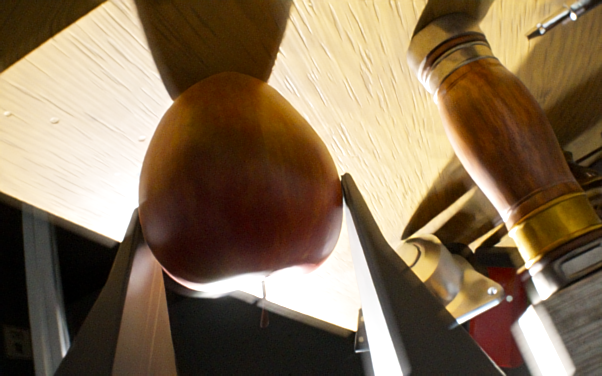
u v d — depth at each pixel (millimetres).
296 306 409
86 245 1964
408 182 262
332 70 161
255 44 140
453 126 145
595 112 266
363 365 1758
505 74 141
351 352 1789
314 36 145
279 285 343
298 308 417
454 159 256
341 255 331
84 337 114
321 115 182
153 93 143
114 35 120
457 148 147
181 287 2127
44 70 121
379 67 168
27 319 1790
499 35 173
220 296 2050
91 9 111
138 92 140
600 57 212
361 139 207
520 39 180
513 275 415
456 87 144
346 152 212
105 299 121
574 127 275
